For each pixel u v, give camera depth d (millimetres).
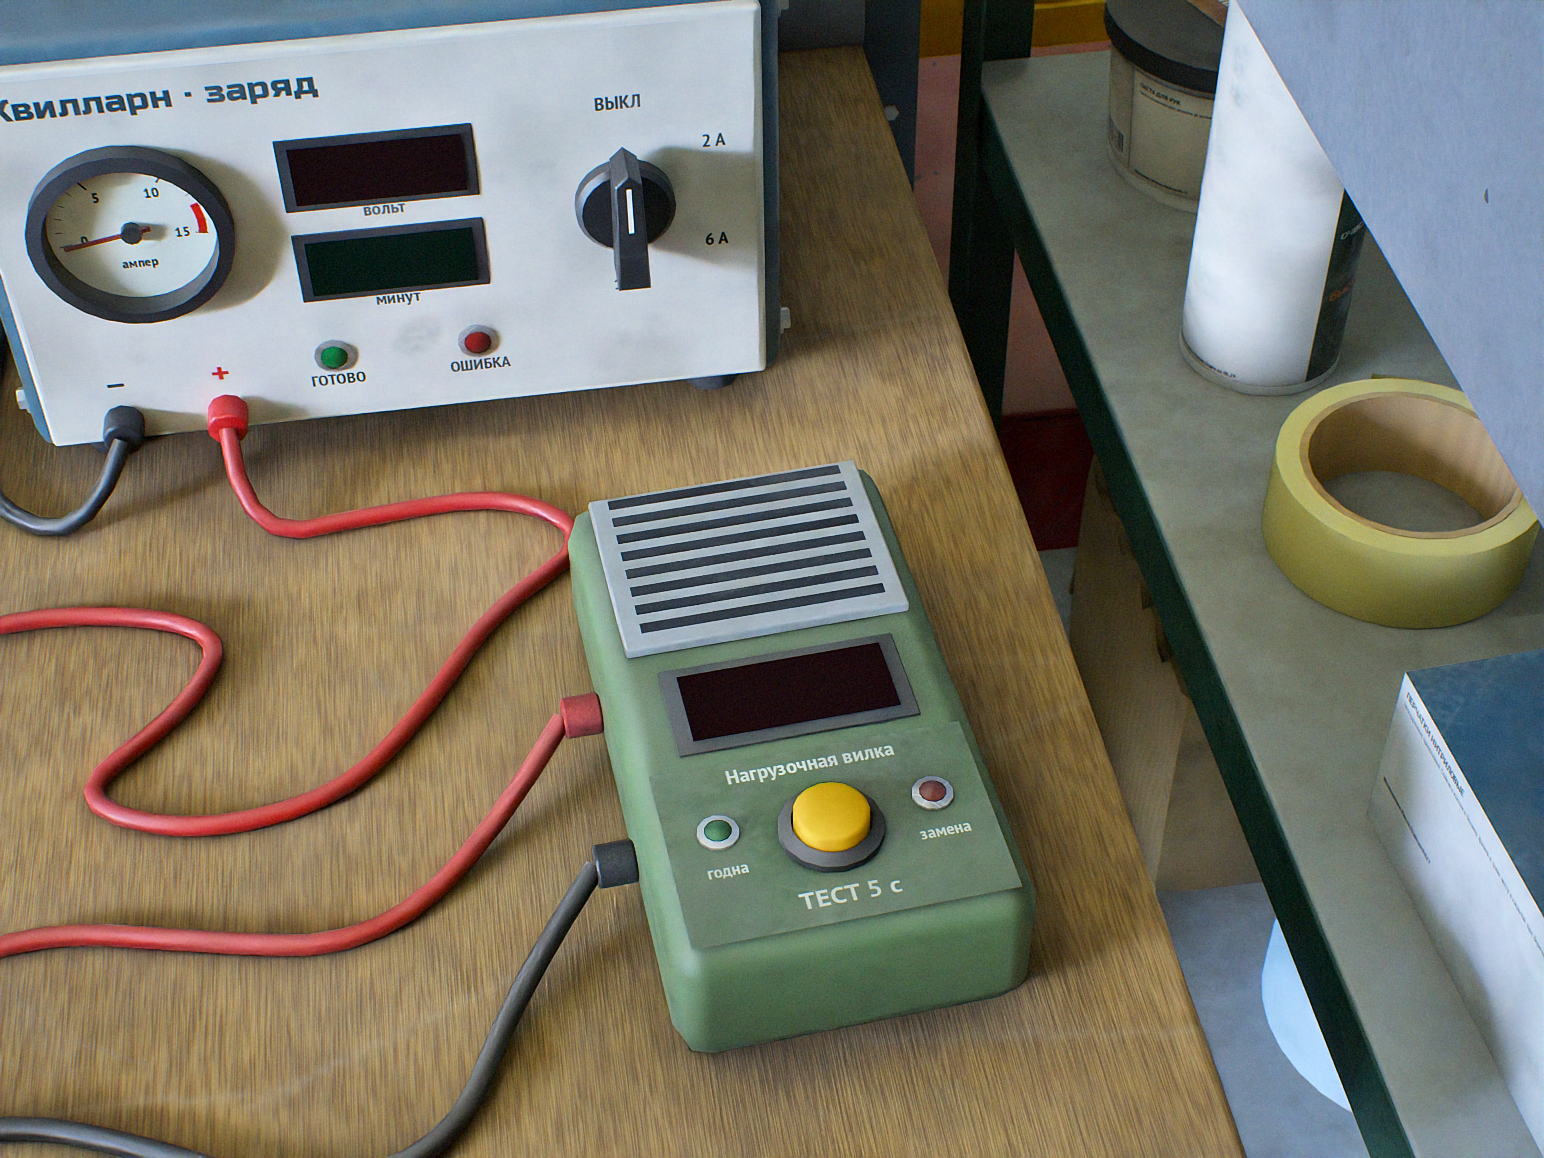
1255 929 1146
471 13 712
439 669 745
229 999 653
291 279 763
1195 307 914
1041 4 1757
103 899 679
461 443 826
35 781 713
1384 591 813
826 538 706
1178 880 1155
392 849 692
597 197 751
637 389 847
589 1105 627
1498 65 533
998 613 761
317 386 797
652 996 652
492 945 666
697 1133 620
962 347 864
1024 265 1031
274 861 689
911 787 639
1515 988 670
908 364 856
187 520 798
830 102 984
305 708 734
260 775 713
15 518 792
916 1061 636
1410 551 798
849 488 723
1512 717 699
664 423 833
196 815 695
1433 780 705
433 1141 612
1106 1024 644
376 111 723
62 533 787
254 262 756
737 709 659
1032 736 722
